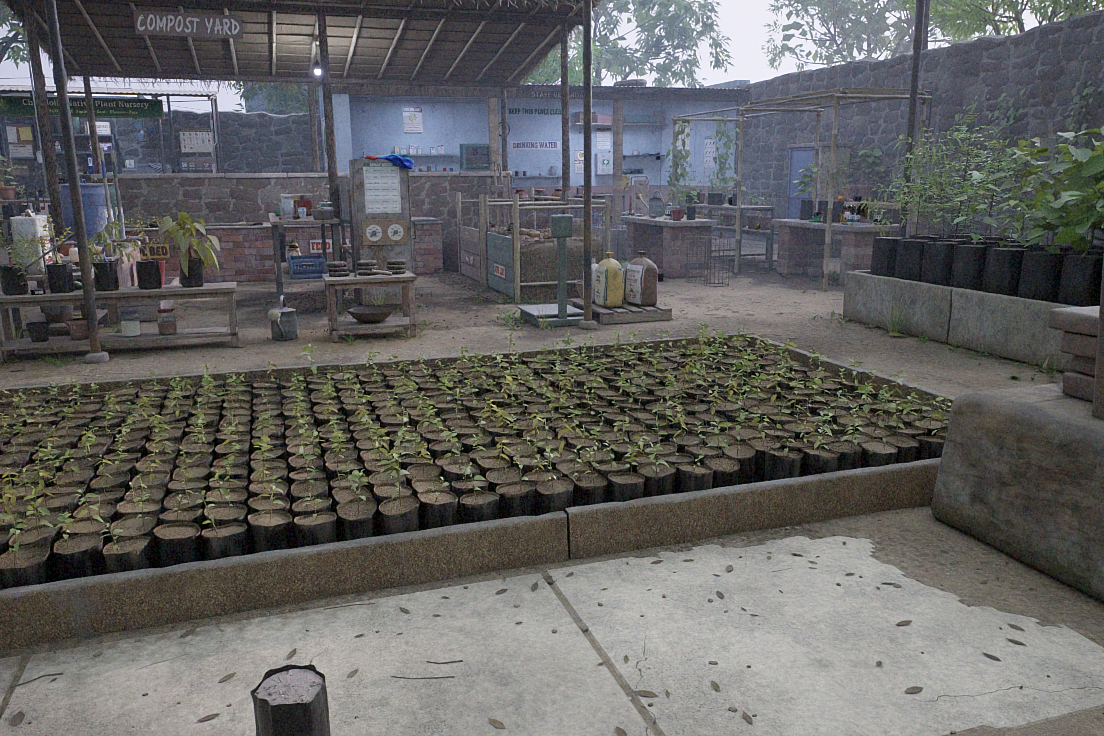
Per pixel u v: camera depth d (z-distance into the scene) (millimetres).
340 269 6257
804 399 3730
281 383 4116
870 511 2999
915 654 2129
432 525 2605
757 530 2860
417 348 5977
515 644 2185
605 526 2683
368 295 7515
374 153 16174
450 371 4194
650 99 14508
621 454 3062
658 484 2816
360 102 15914
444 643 2193
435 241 10377
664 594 2429
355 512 2571
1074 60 8875
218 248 5955
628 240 10767
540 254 8072
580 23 8928
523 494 2665
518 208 7867
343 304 8031
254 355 5778
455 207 11270
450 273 10511
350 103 15863
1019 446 2590
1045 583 2490
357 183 7297
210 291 5909
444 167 16634
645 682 2020
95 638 2238
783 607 2361
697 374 4244
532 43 9834
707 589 2465
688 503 2762
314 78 10477
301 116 15657
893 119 11395
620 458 3068
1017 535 2608
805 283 9222
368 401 3970
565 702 1945
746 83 15024
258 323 7035
